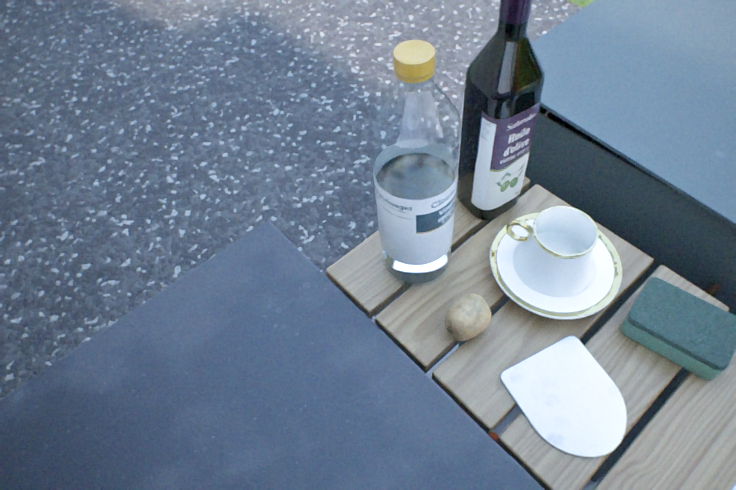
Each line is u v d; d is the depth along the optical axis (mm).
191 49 2460
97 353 441
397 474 370
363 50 2370
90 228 1841
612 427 498
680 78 702
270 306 458
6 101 2309
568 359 541
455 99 2130
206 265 488
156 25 2604
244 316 453
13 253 1795
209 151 2037
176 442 393
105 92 2304
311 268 479
